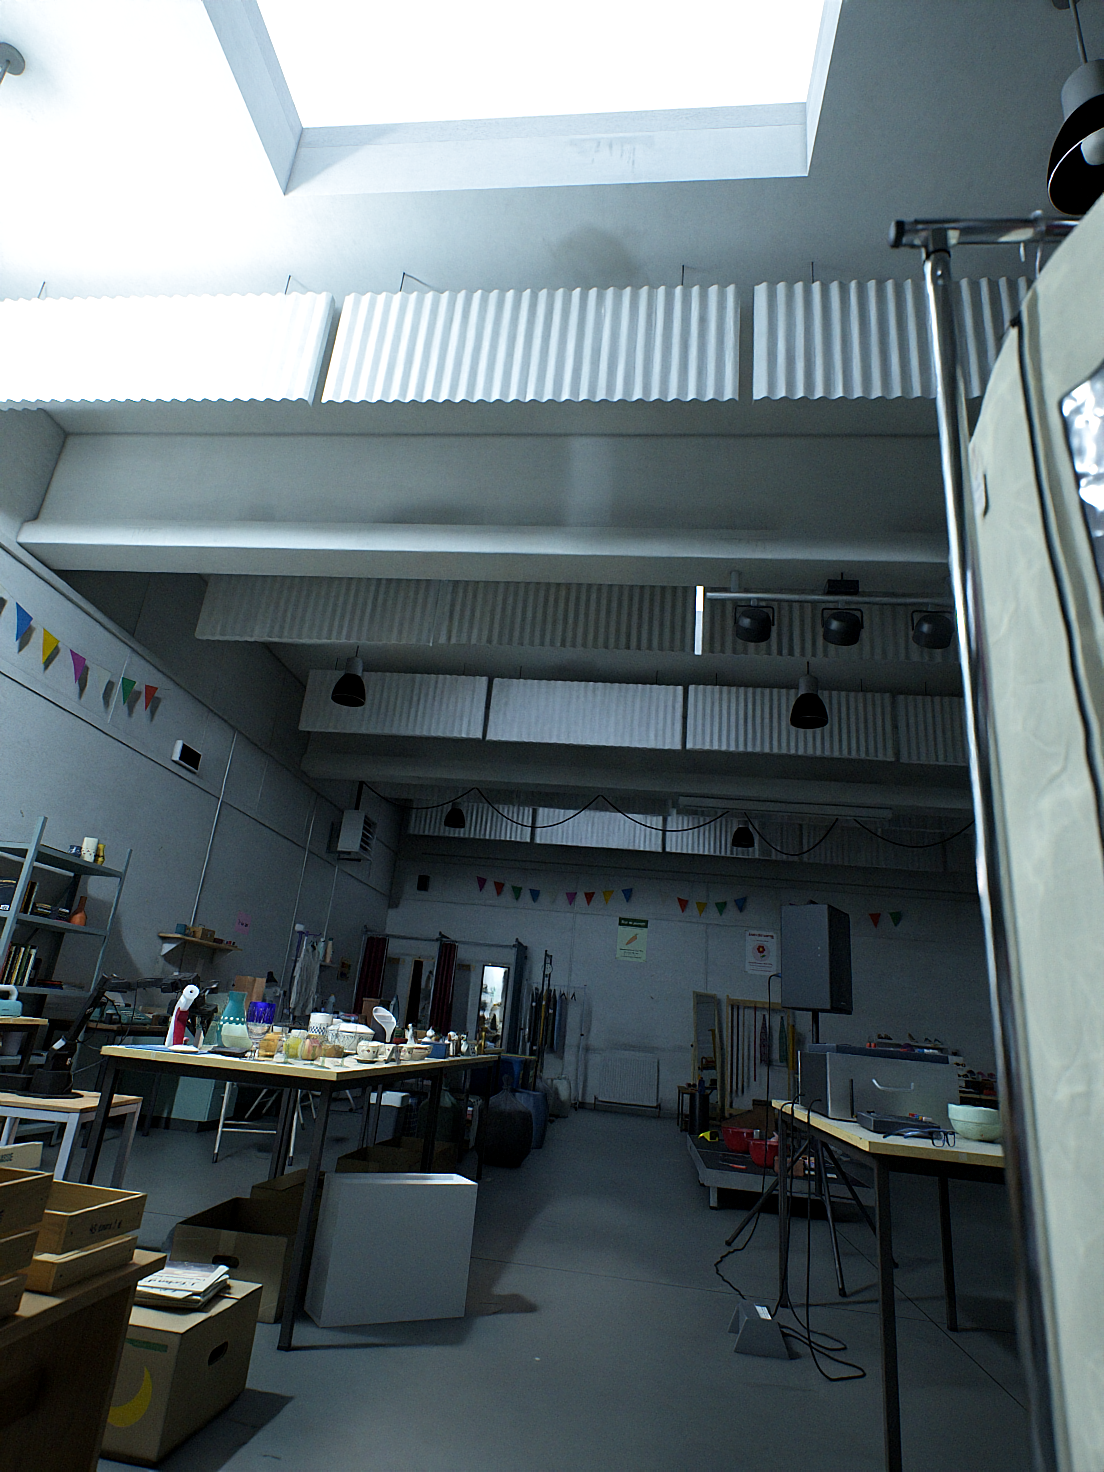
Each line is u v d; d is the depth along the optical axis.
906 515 4.452
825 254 3.634
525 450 4.881
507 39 3.521
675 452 4.759
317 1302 2.670
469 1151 6.431
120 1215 1.588
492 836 11.951
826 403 3.408
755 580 4.572
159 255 3.969
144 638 6.234
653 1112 11.106
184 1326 1.827
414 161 3.605
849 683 7.723
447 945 11.224
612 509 4.670
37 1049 5.335
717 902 11.923
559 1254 3.699
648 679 8.069
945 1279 3.231
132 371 3.869
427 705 7.967
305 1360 2.319
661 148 3.465
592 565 4.586
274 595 6.223
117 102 3.303
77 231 3.887
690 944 11.824
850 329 3.496
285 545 4.720
